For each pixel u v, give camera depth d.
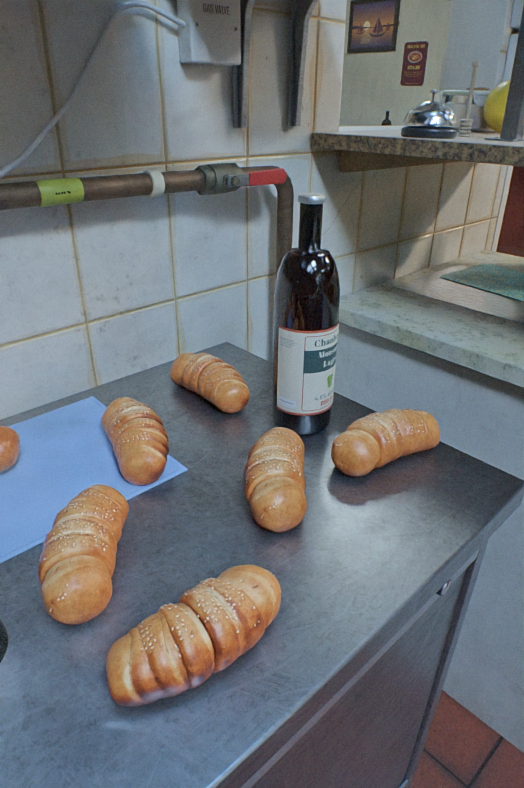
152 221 0.763
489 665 1.106
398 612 0.440
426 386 0.997
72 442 0.649
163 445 0.584
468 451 0.975
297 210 0.954
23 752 0.336
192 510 0.546
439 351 0.928
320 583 0.464
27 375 0.717
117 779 0.324
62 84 0.614
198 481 0.588
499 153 0.690
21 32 0.565
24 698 0.368
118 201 0.717
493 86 1.256
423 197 1.214
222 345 0.916
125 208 0.727
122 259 0.753
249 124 0.815
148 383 0.791
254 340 1.001
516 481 0.591
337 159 0.977
